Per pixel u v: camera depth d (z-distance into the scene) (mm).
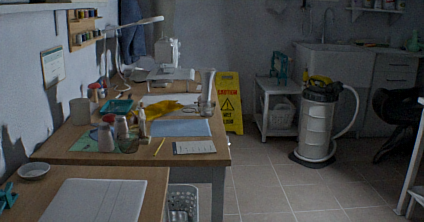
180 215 1793
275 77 3353
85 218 776
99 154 1145
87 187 914
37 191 897
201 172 1172
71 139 1266
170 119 1501
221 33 3258
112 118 1422
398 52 2781
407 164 2539
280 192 2205
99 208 820
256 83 3366
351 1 3133
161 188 941
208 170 1170
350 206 2013
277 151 2834
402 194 1879
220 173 1162
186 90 1948
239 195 2177
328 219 1894
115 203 845
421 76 2992
